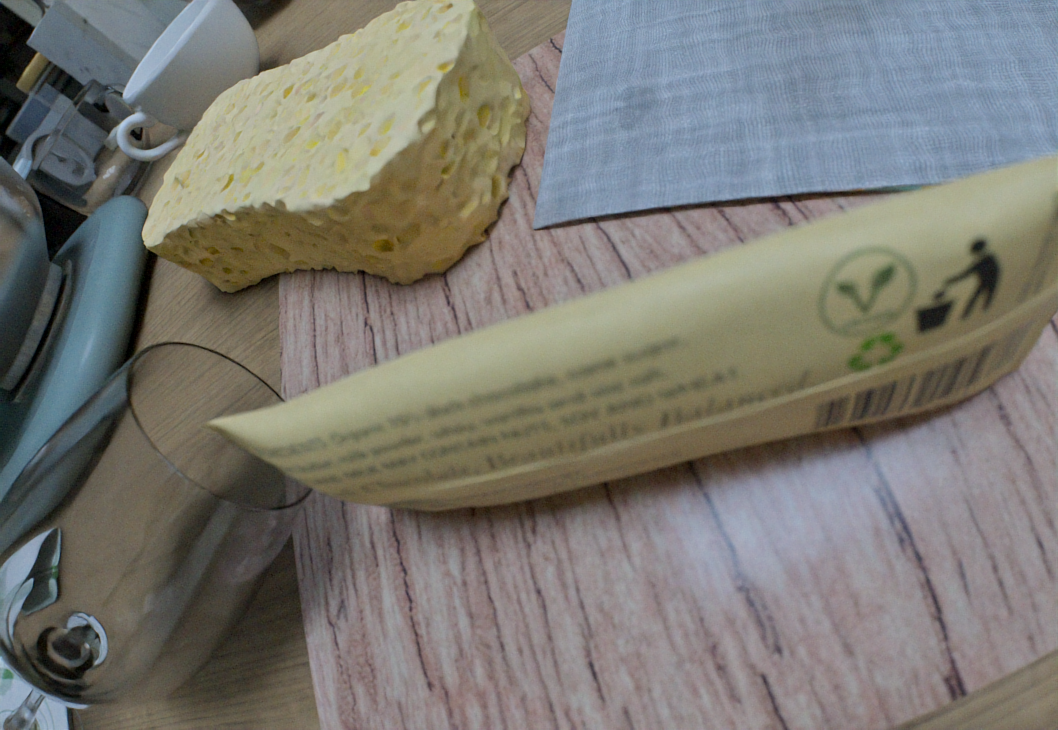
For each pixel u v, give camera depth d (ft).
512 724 0.354
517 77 0.546
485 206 0.512
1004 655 0.232
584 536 0.383
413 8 0.514
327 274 0.643
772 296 0.195
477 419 0.252
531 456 0.277
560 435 0.259
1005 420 0.275
